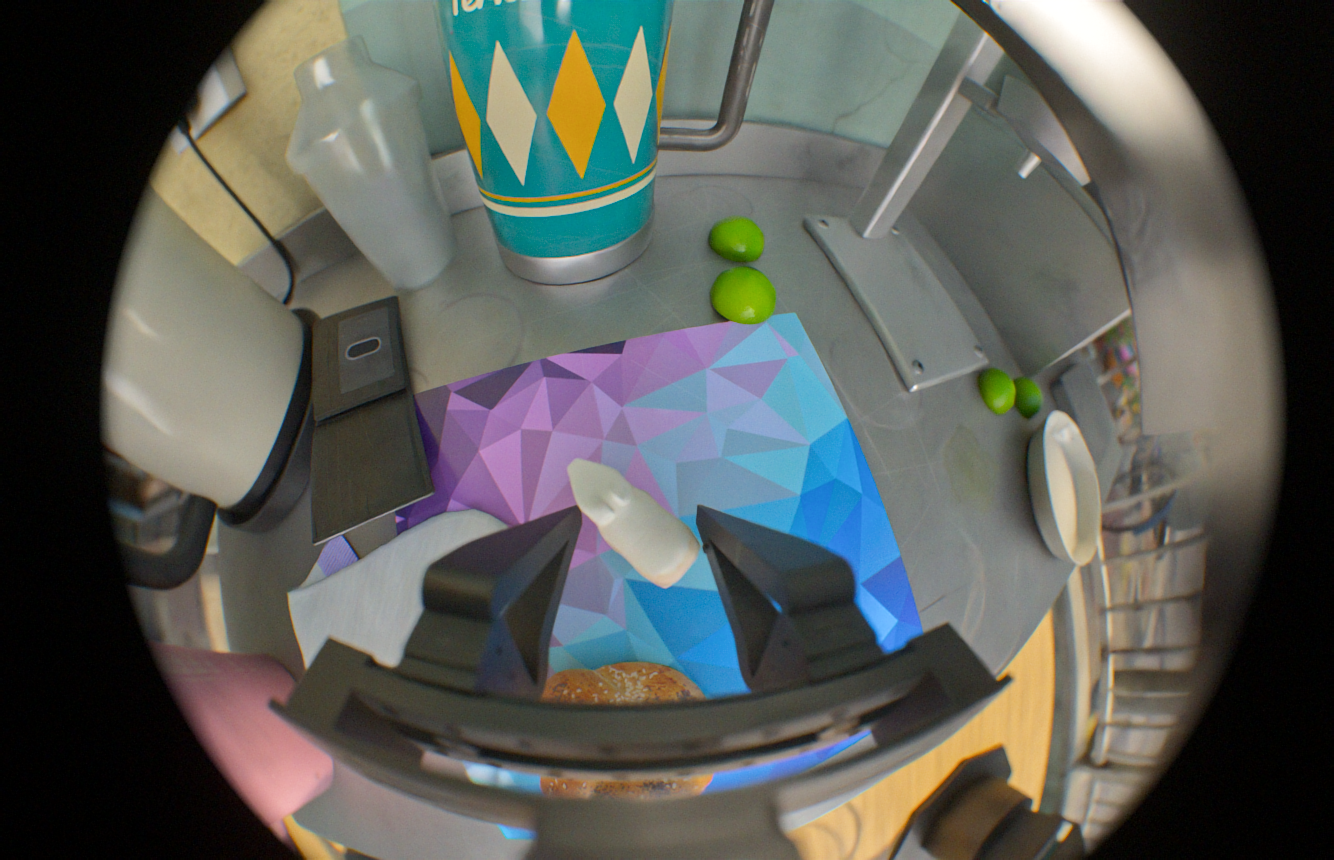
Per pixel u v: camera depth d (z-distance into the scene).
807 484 0.171
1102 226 0.122
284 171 0.101
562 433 0.163
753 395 0.187
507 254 0.184
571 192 0.143
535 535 0.089
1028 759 0.154
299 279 0.171
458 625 0.052
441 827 0.058
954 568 0.165
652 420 0.173
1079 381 0.254
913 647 0.055
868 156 0.287
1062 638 0.383
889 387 0.210
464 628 0.051
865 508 0.170
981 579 0.164
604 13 0.067
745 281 0.194
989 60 0.087
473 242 0.211
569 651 0.123
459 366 0.171
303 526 0.112
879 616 0.147
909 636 0.143
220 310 0.054
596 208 0.159
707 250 0.234
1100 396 0.262
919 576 0.161
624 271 0.215
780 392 0.191
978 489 0.191
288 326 0.111
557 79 0.087
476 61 0.070
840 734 0.053
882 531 0.166
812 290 0.235
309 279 0.178
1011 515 0.187
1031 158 0.101
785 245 0.252
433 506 0.137
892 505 0.177
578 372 0.177
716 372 0.190
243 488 0.079
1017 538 0.180
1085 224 0.139
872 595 0.151
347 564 0.113
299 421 0.118
